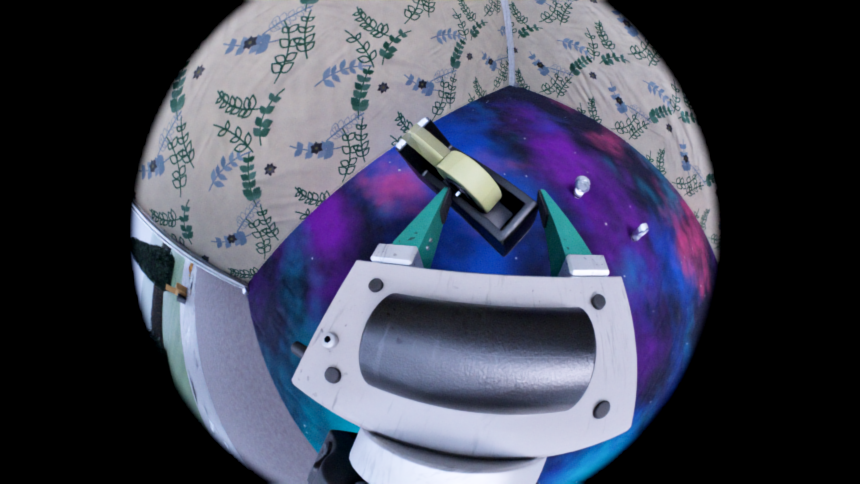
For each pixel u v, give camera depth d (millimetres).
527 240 332
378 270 82
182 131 105
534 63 481
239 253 378
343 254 405
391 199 447
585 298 51
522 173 405
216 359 1074
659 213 252
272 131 293
